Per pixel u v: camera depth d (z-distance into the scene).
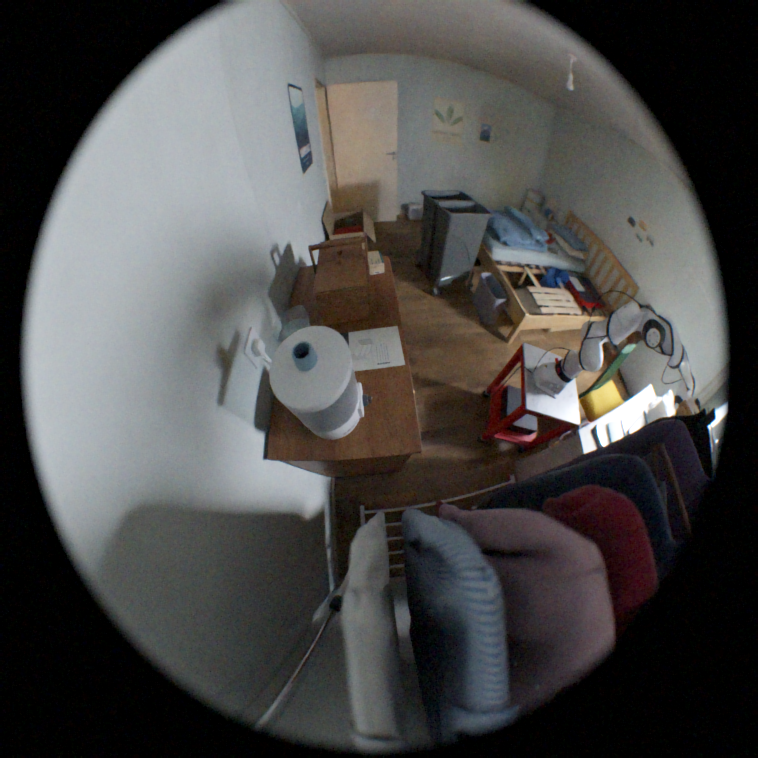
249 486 0.446
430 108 1.784
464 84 1.382
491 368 1.728
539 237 1.802
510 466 1.308
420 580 0.250
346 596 0.105
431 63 1.186
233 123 0.308
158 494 0.175
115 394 0.134
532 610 0.093
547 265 2.033
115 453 0.115
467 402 1.592
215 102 0.201
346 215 1.973
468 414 1.543
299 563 0.595
